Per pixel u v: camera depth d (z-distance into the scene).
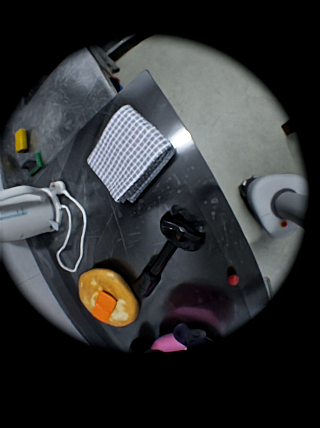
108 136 0.303
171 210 0.342
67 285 0.527
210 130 1.060
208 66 0.992
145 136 0.275
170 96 1.131
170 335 0.341
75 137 0.421
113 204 0.398
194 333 0.071
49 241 0.530
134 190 0.314
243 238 0.291
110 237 0.416
